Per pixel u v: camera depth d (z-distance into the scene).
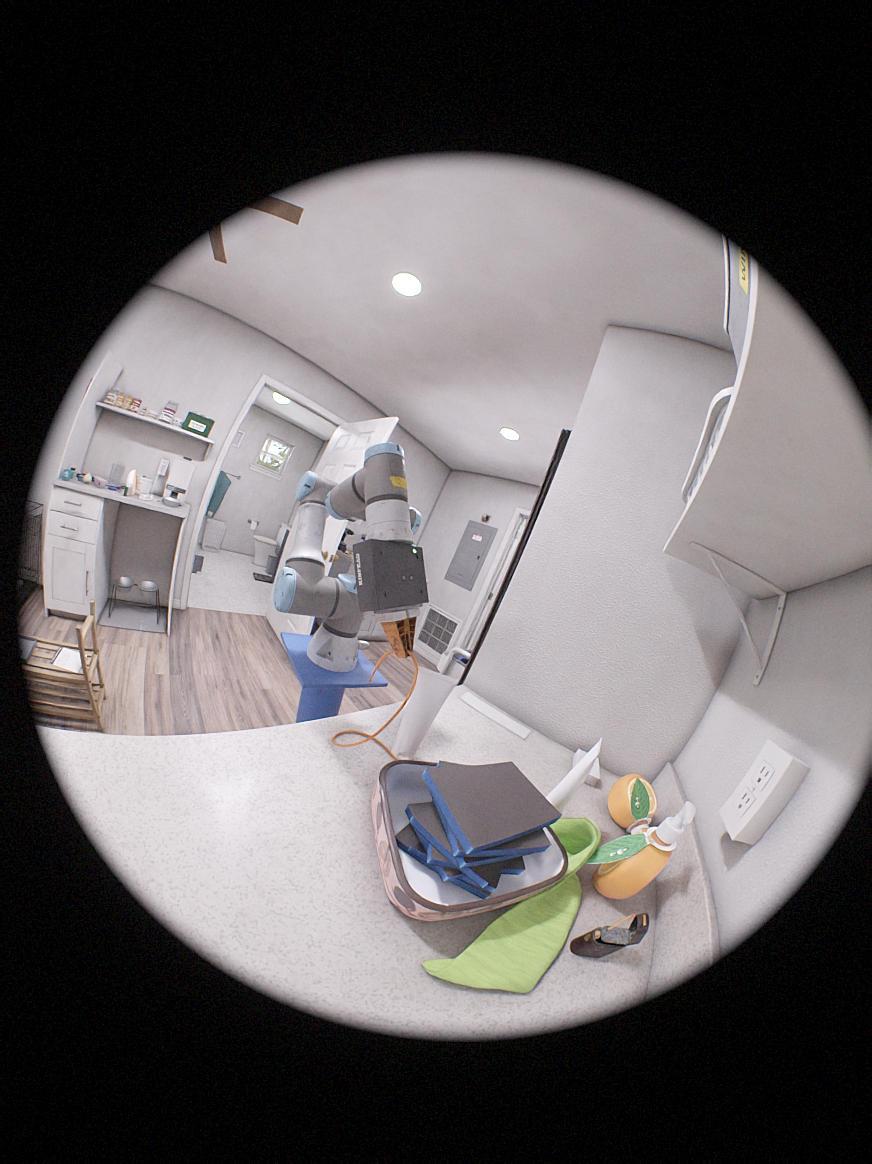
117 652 0.647
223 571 2.651
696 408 0.469
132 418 0.544
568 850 0.239
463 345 1.108
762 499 0.159
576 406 1.296
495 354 1.113
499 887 0.174
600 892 0.163
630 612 0.562
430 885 0.161
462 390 1.606
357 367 1.566
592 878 0.198
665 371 0.511
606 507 0.615
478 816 0.184
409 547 0.382
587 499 0.643
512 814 0.197
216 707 1.004
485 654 0.737
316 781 0.247
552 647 0.649
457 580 3.267
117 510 0.728
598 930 0.092
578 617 0.626
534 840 0.178
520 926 0.119
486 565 3.101
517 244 0.355
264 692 1.381
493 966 0.066
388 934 0.094
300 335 1.124
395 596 0.342
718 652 0.431
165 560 1.254
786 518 0.144
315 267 0.484
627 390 0.587
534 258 0.407
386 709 0.480
